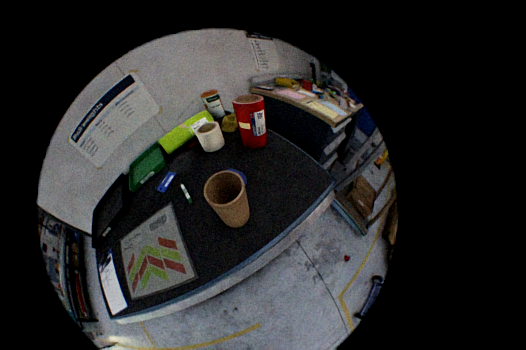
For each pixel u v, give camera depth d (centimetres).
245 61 43.8
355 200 70.0
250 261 32.8
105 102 31.0
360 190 63.6
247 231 36.0
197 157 54.8
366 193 59.6
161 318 104.1
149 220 48.5
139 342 89.9
